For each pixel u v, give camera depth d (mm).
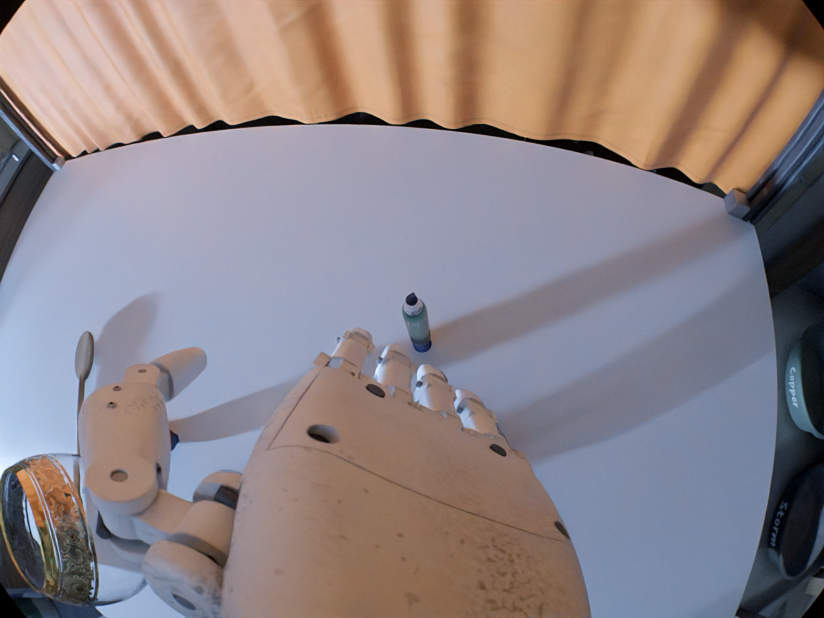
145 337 353
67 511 88
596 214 357
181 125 490
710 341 293
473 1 255
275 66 364
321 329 337
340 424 66
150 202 436
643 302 317
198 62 351
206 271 375
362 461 58
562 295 328
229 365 332
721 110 260
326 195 394
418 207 376
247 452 299
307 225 382
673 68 240
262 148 440
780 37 128
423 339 283
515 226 358
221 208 408
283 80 383
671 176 647
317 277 357
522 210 365
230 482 54
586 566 236
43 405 332
